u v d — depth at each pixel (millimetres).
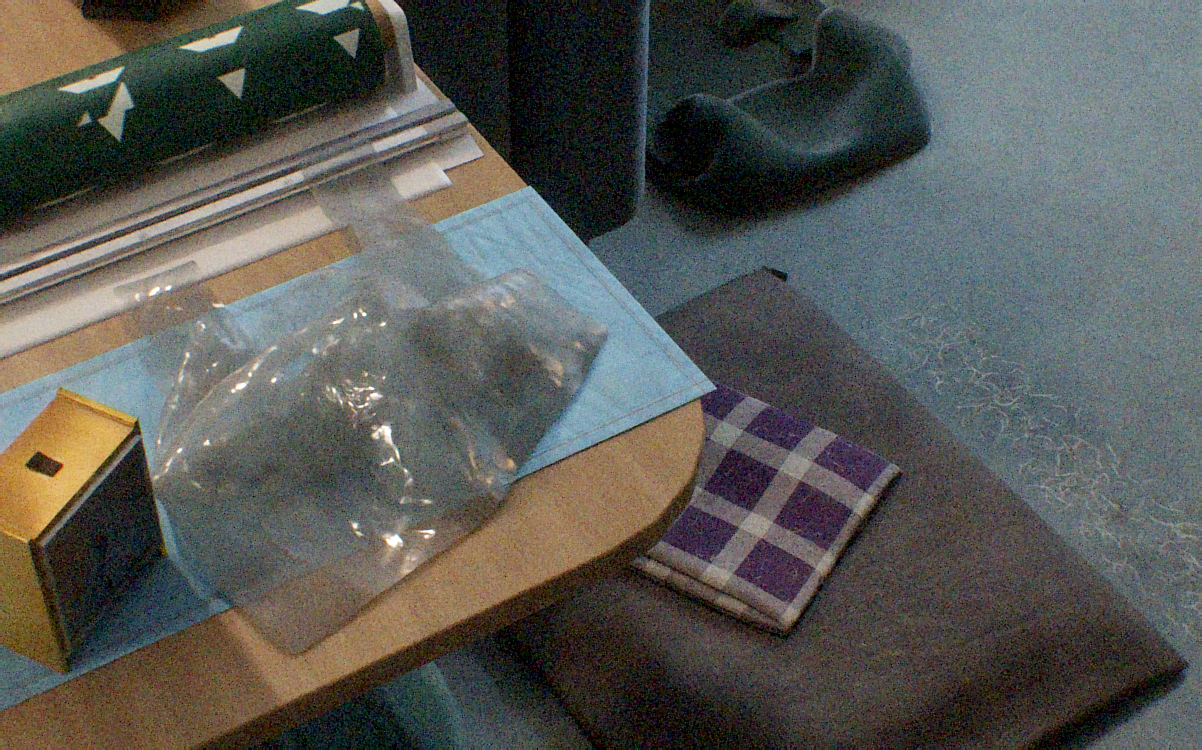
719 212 2496
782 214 2495
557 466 1199
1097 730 1971
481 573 1143
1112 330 2357
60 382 1243
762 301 2304
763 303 2300
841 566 2018
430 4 2012
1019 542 2040
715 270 2424
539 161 2236
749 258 2439
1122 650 1993
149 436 1212
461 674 2015
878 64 2577
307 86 1377
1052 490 2184
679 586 1984
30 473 1052
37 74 1456
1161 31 2762
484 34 2072
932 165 2561
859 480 2068
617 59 2194
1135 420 2258
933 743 1904
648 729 1915
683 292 2397
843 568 2016
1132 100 2656
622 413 1227
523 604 1140
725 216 2491
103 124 1317
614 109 2238
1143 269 2430
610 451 1207
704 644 1947
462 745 1416
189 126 1344
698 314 2285
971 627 1957
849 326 2359
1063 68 2702
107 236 1312
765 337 2240
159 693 1084
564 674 1974
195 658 1100
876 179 2541
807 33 2743
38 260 1295
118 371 1249
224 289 1302
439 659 2028
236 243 1328
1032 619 1972
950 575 2007
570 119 2211
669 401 1234
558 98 2184
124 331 1275
